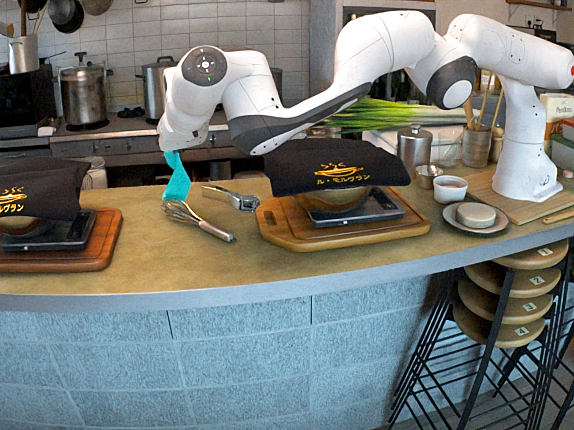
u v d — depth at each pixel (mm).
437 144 1381
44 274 716
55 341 1036
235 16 2988
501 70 900
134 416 1168
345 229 895
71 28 2674
